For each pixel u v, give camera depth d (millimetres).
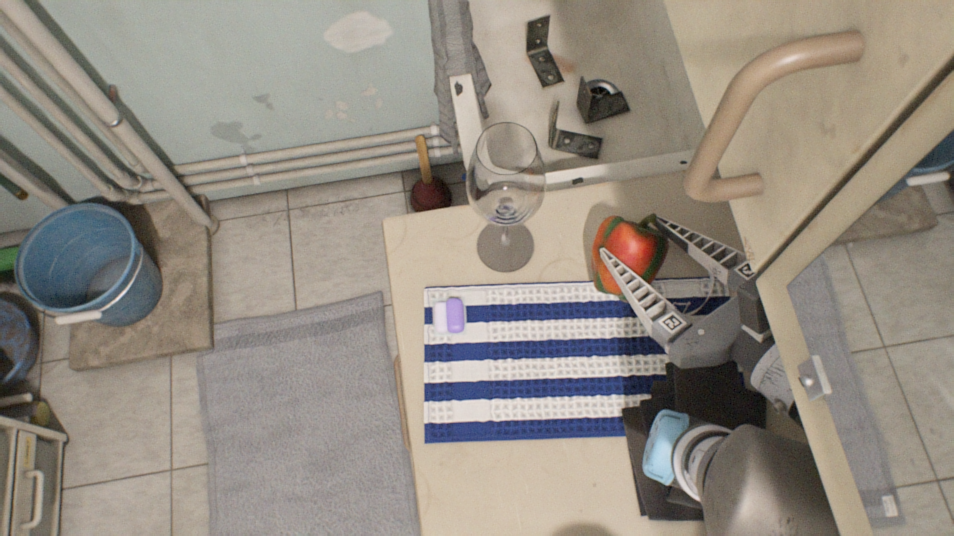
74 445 1685
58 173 1691
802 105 283
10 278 1842
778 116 304
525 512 775
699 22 371
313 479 1637
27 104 1459
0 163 1505
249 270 1836
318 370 1729
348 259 1842
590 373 826
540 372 827
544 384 822
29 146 1582
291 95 1567
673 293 859
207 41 1378
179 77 1457
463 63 1080
